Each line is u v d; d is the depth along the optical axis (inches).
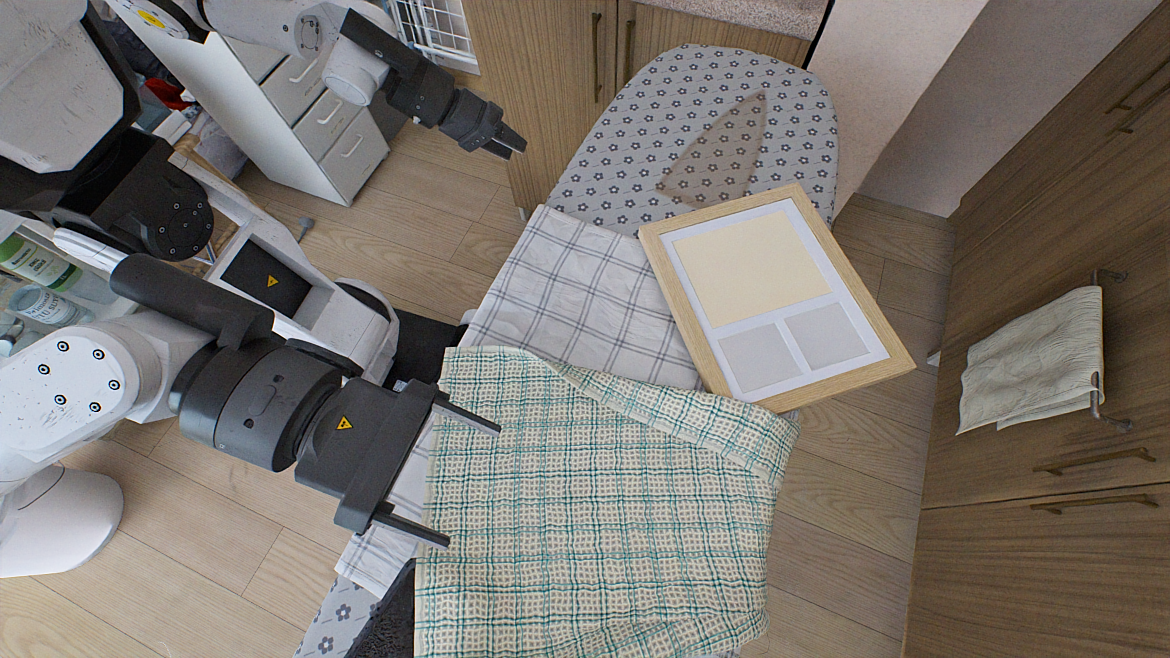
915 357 59.22
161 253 24.97
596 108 45.15
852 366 21.17
